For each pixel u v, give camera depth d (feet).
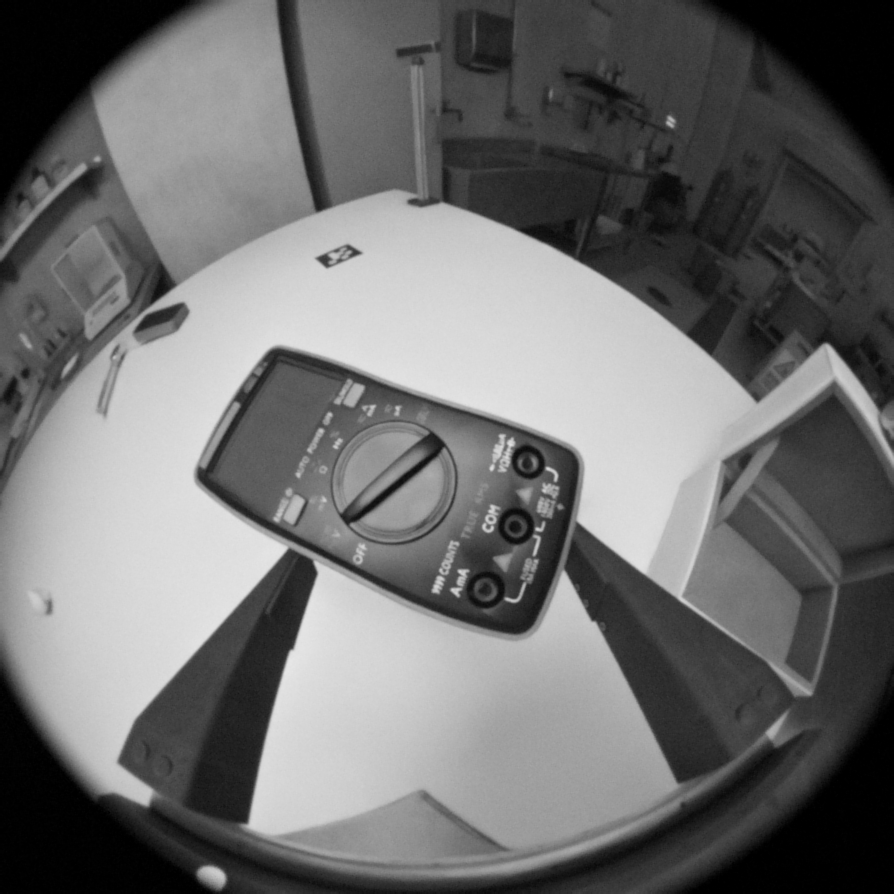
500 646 0.572
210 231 1.938
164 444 0.821
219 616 0.561
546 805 0.331
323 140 1.930
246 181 1.803
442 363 0.981
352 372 0.312
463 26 1.577
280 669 0.174
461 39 1.839
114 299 1.491
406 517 0.252
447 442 0.278
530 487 0.264
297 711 0.462
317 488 0.257
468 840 0.264
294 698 0.480
